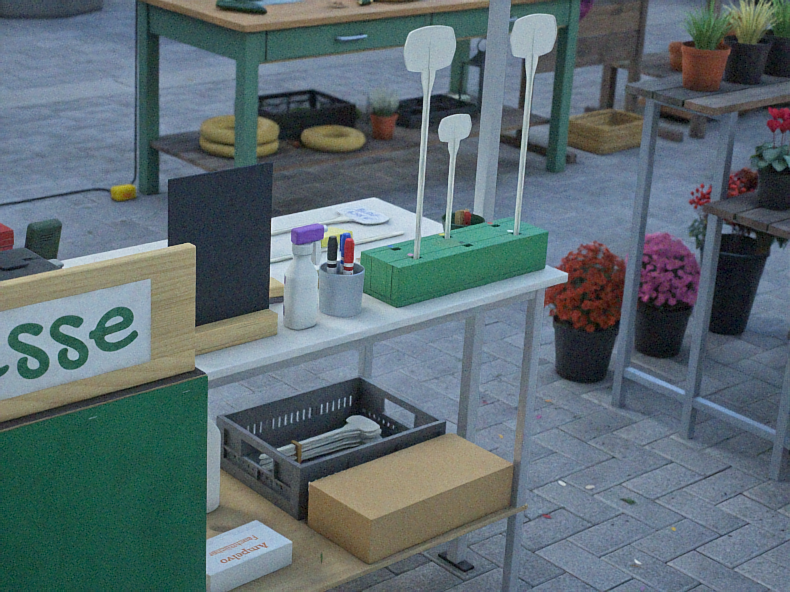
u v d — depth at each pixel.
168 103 7.486
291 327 2.696
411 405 3.403
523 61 6.914
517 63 8.828
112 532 2.272
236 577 2.872
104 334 2.181
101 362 2.192
